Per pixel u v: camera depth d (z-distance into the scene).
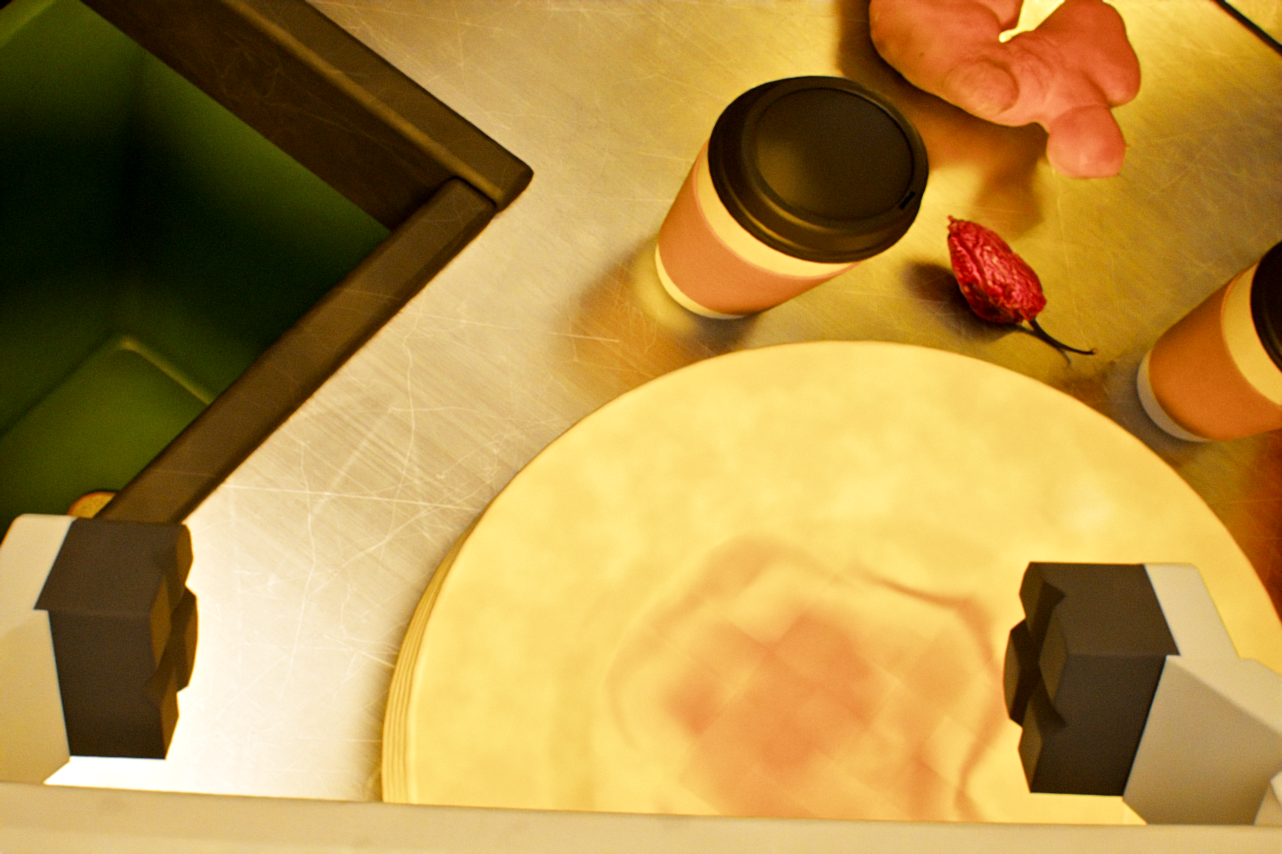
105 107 1.086
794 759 0.569
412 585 0.599
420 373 0.620
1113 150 0.671
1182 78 0.742
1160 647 0.158
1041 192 0.707
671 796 0.556
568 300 0.642
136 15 0.677
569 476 0.558
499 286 0.636
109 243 1.303
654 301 0.650
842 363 0.592
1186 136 0.734
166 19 0.665
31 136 1.022
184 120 1.138
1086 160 0.670
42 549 0.161
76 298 1.338
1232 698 0.151
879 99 0.571
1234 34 0.757
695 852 0.120
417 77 0.650
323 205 1.123
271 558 0.589
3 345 1.276
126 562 0.160
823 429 0.591
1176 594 0.165
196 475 0.578
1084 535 0.608
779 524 0.590
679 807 0.556
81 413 1.479
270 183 1.140
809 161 0.560
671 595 0.574
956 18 0.679
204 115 1.117
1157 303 0.707
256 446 0.591
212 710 0.570
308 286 1.232
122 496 0.571
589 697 0.556
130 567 0.159
